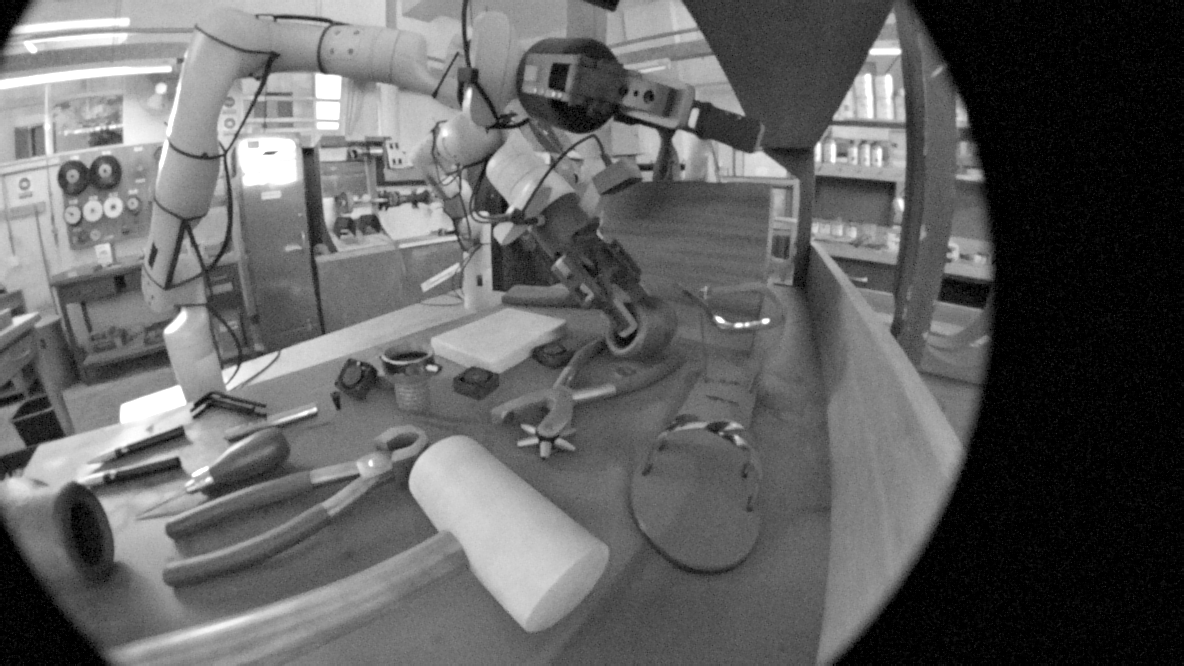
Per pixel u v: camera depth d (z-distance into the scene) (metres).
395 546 0.164
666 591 0.119
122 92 2.083
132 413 0.547
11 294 1.456
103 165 1.951
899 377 0.098
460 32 0.339
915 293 0.161
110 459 0.189
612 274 0.412
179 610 0.100
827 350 0.268
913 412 0.076
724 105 3.555
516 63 0.240
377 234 2.790
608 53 0.215
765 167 4.663
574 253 0.367
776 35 0.155
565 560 0.107
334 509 0.172
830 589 0.083
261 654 0.078
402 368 0.277
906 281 0.172
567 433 0.241
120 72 1.623
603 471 0.212
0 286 1.476
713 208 0.352
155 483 0.182
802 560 0.108
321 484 0.196
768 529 0.134
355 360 0.337
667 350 0.381
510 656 0.101
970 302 0.889
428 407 0.307
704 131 0.195
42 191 1.667
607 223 0.464
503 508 0.136
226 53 0.298
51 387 0.870
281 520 0.174
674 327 0.353
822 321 0.326
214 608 0.108
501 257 3.813
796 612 0.084
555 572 0.104
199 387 0.520
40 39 1.121
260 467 0.203
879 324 0.156
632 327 0.336
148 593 0.102
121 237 2.226
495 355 0.362
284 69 0.384
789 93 0.254
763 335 0.385
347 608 0.103
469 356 0.371
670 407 0.273
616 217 0.452
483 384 0.320
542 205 0.377
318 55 0.345
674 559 0.131
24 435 0.810
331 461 0.233
